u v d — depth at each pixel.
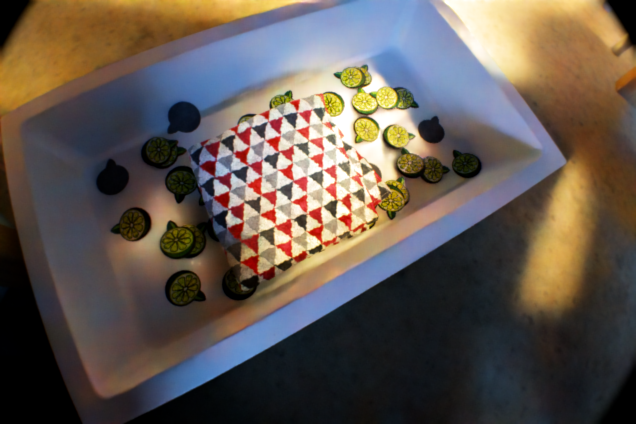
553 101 0.614
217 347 0.259
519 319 0.465
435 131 0.461
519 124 0.384
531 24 0.683
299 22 0.384
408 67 0.492
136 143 0.397
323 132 0.396
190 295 0.350
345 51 0.463
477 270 0.480
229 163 0.366
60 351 0.238
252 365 0.400
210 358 0.256
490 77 0.393
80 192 0.351
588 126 0.610
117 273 0.345
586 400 0.438
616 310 0.493
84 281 0.290
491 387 0.429
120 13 0.537
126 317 0.324
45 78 0.479
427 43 0.451
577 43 0.696
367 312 0.440
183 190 0.385
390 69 0.489
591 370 0.455
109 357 0.270
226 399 0.384
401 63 0.495
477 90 0.415
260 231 0.349
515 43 0.650
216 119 0.424
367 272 0.295
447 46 0.426
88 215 0.346
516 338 0.456
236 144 0.368
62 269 0.270
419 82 0.486
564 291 0.489
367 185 0.409
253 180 0.368
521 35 0.662
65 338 0.242
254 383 0.394
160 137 0.398
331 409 0.397
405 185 0.434
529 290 0.481
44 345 0.326
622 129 0.630
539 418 0.423
